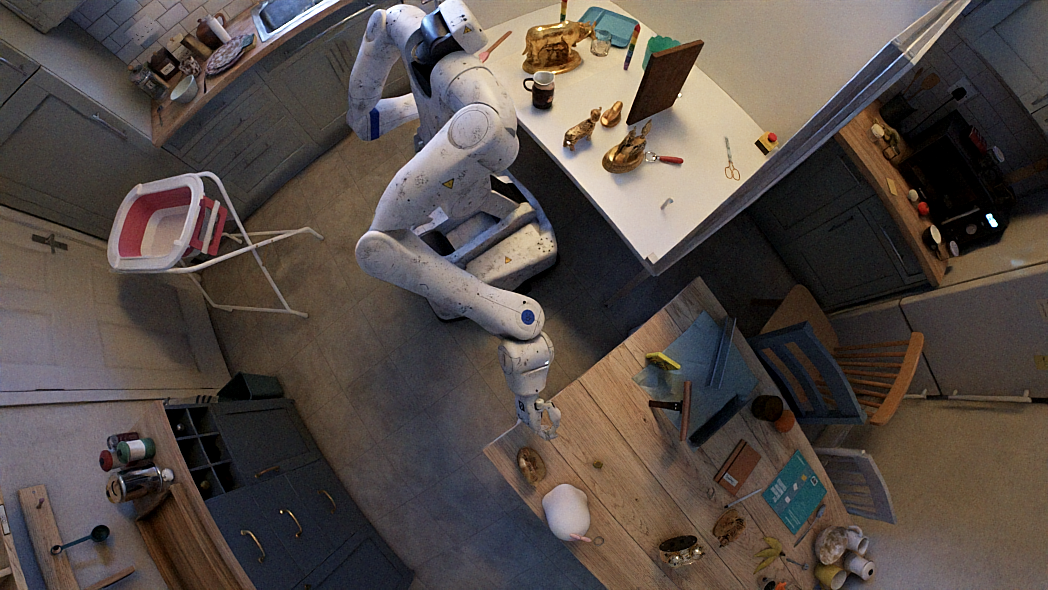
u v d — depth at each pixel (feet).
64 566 1.169
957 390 2.881
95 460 1.921
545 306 5.636
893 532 2.476
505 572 4.658
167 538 1.958
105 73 2.300
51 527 1.234
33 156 1.801
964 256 2.689
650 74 2.921
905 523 2.428
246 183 5.089
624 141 3.186
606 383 3.006
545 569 4.687
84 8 1.885
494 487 5.002
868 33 1.889
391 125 2.759
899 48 0.616
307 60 4.092
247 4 3.561
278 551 2.648
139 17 2.472
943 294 2.714
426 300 5.610
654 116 3.824
